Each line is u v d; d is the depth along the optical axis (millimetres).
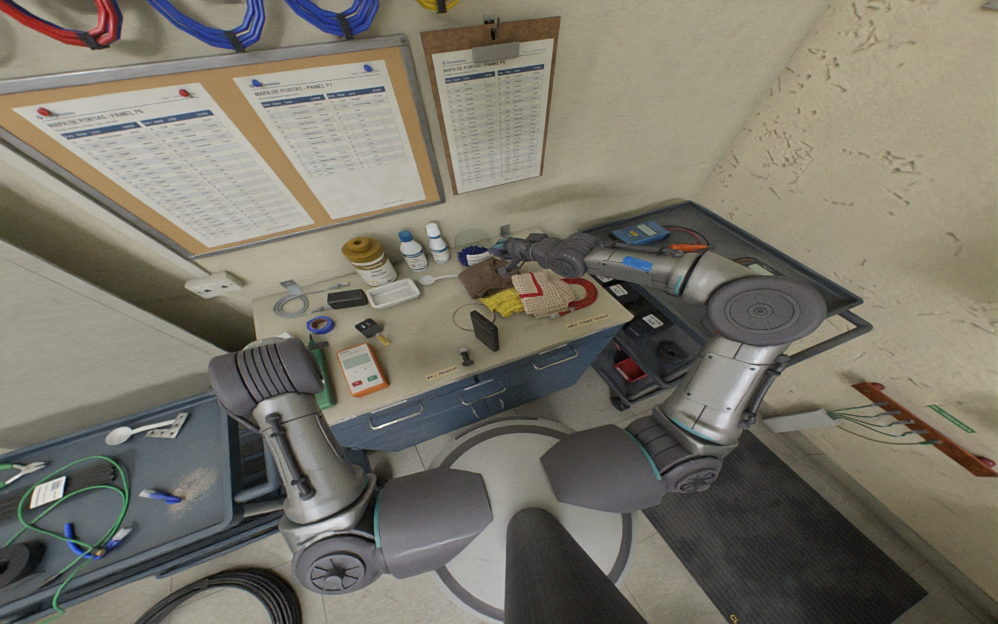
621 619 90
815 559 1085
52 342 580
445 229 857
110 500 570
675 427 350
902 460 1003
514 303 750
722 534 1134
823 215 874
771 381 309
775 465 1267
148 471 598
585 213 1025
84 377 668
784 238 987
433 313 781
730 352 318
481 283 749
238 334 923
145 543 529
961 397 810
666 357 1037
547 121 666
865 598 1023
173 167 503
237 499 554
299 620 1017
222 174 537
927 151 668
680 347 1081
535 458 349
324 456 318
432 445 1346
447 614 1024
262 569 1104
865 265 848
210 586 1029
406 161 637
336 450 331
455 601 309
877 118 706
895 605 1010
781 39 720
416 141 609
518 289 748
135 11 367
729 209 1092
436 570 313
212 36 377
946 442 847
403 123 572
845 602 1017
